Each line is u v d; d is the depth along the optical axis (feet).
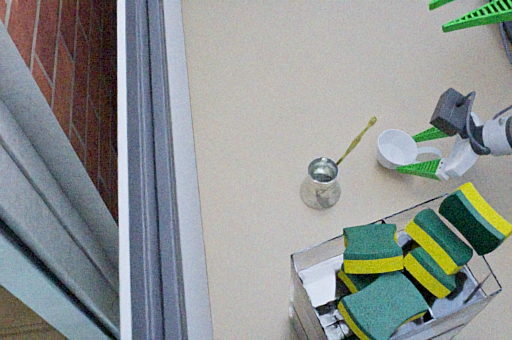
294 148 3.771
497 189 3.581
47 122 2.461
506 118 2.928
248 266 3.335
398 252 2.175
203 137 3.831
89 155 2.943
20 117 2.405
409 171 3.410
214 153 3.761
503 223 2.280
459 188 2.348
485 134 2.986
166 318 1.080
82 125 2.878
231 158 3.738
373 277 2.307
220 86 4.066
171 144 1.371
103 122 3.377
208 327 2.903
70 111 2.688
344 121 3.882
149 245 1.185
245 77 4.107
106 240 3.535
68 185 2.924
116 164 3.598
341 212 3.513
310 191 3.475
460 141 3.176
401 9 4.454
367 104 3.957
